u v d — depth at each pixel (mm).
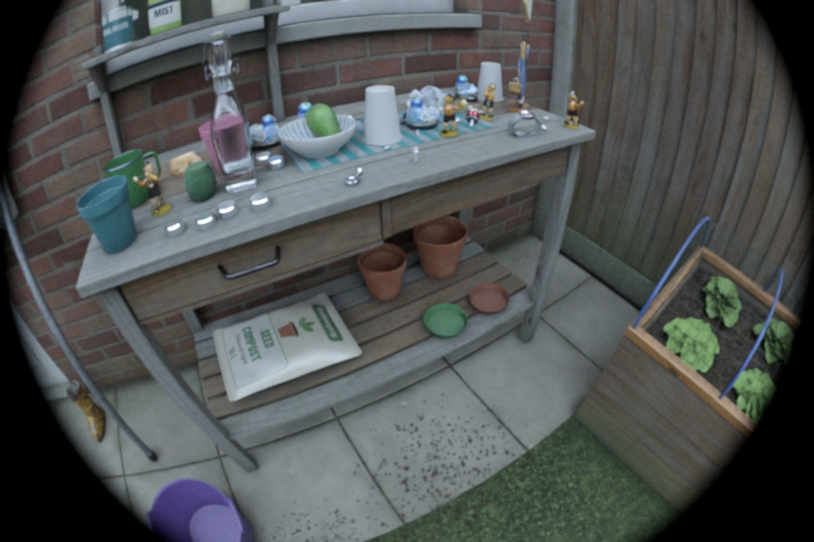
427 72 1206
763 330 490
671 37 960
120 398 994
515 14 1266
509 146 780
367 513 789
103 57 541
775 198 743
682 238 1176
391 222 724
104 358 972
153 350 542
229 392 864
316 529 726
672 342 765
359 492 852
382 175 666
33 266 691
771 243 781
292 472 893
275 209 575
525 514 751
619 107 1294
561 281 1629
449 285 1334
